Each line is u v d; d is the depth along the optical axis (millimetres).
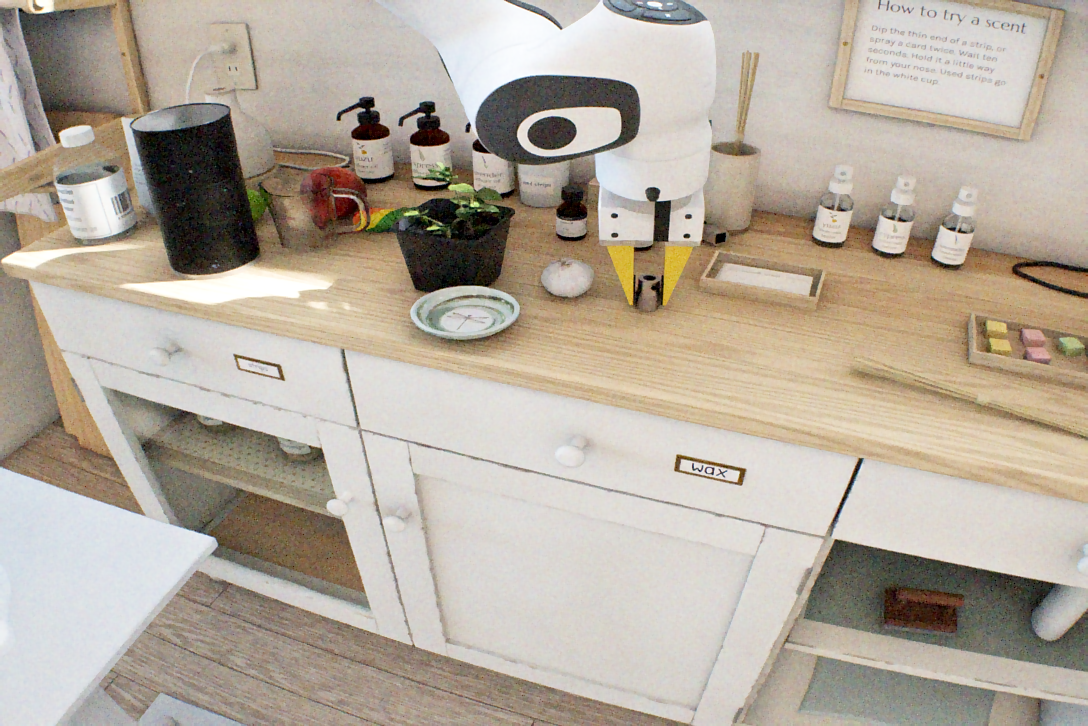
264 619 1384
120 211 934
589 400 722
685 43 527
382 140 1050
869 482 690
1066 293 854
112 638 535
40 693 488
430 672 1301
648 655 1020
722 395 692
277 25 1077
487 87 544
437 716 1227
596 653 1061
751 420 673
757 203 1022
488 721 1221
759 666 941
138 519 639
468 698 1258
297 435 944
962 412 671
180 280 864
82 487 1655
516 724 1217
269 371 879
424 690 1270
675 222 689
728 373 719
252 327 819
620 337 767
